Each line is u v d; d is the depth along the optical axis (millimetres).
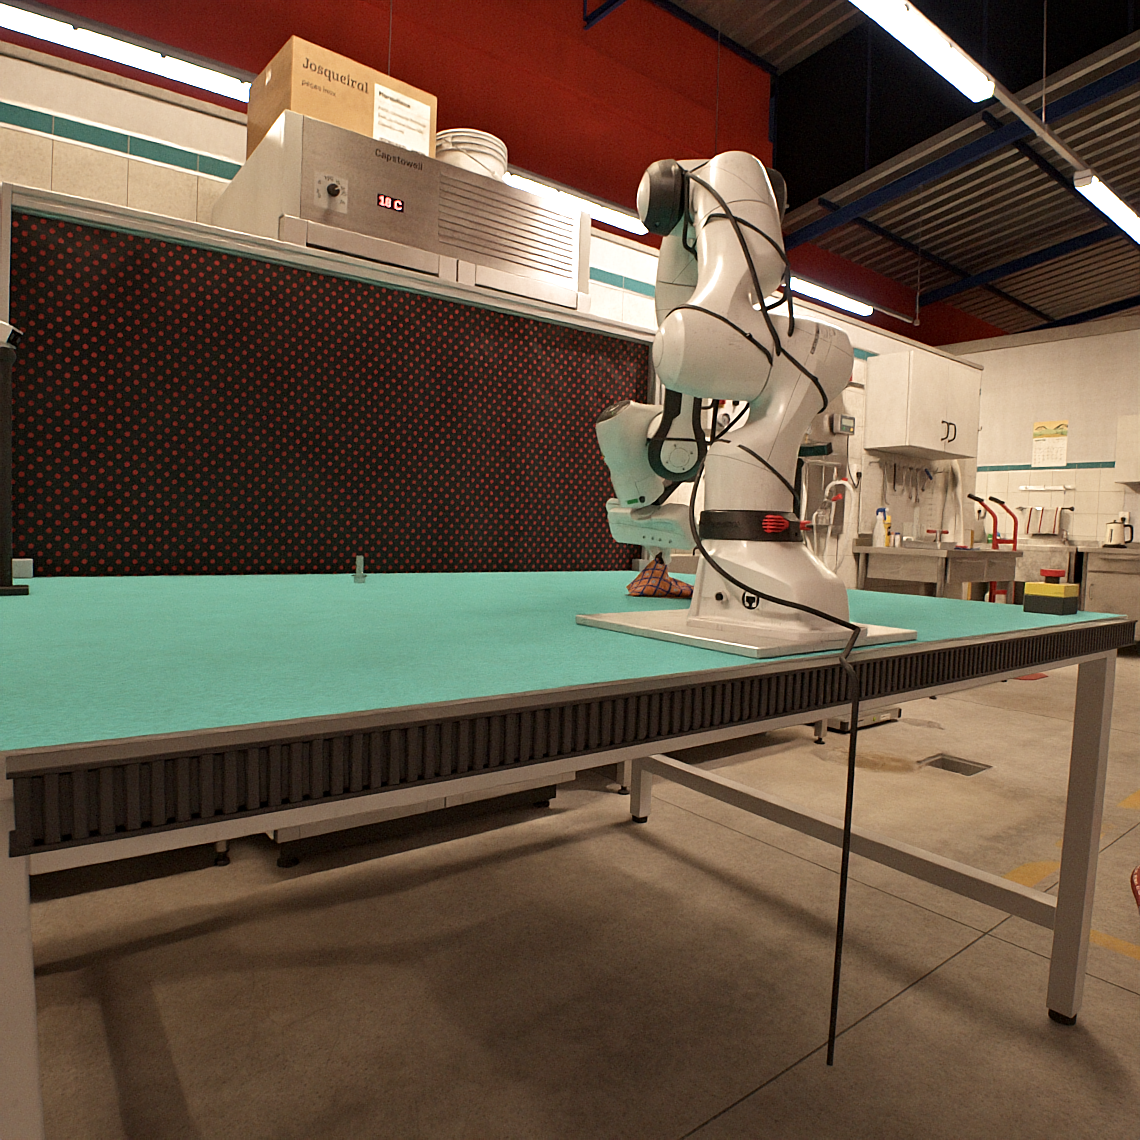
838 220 8159
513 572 2086
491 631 905
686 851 2178
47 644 708
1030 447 7119
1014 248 9350
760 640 813
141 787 404
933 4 6980
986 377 7431
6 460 1111
